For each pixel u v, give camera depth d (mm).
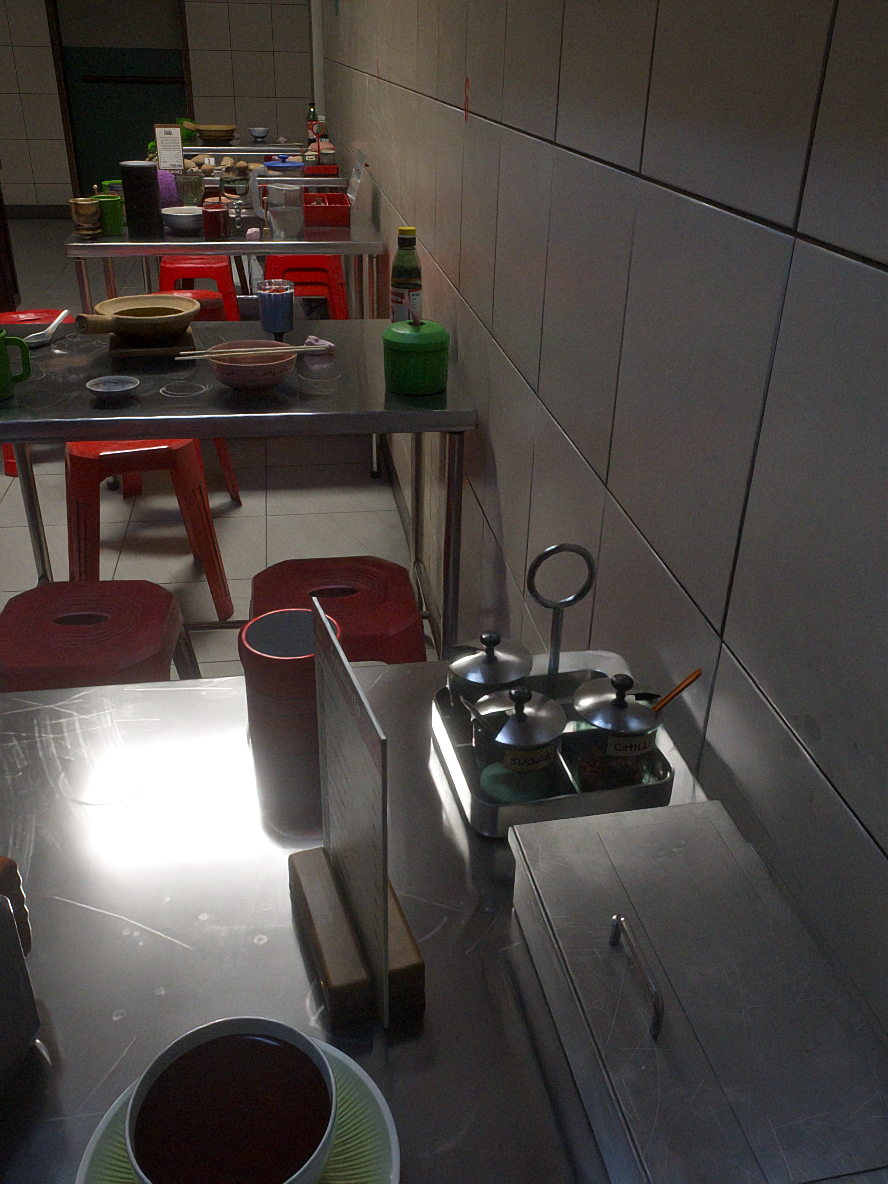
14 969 542
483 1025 602
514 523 1491
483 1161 529
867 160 558
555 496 1252
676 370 845
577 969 556
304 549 2830
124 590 1679
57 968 632
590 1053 519
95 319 1703
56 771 800
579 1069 557
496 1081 569
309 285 3823
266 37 7344
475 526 1809
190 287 5266
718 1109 485
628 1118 480
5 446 3219
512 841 651
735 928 583
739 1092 492
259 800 775
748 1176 456
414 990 604
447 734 794
